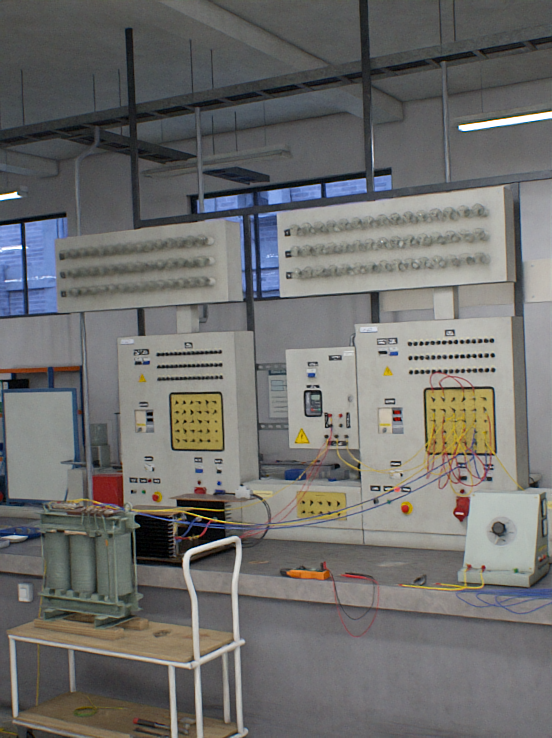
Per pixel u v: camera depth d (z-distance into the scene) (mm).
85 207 9636
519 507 4261
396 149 8061
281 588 4455
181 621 4812
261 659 4600
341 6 5727
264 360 8727
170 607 4841
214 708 4737
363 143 8200
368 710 4345
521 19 6083
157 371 5690
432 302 5141
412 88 7598
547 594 3954
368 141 5227
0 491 6943
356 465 8332
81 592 4640
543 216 7508
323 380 5178
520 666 4011
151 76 6994
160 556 4815
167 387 5660
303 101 7860
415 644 4227
